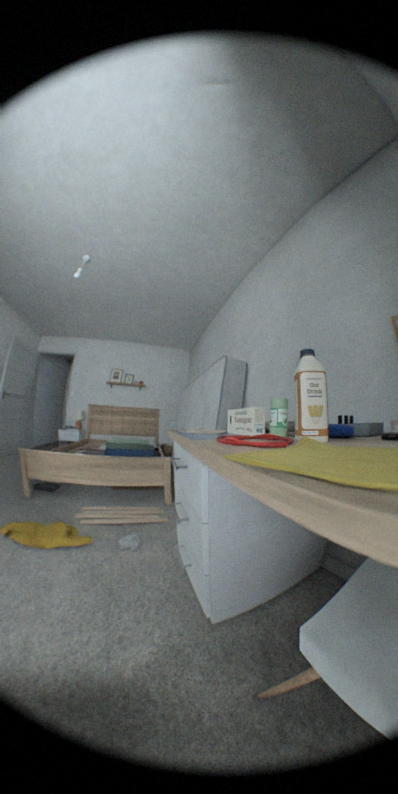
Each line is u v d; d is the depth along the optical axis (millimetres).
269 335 1197
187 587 488
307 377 359
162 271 1449
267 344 1216
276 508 115
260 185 580
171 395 3400
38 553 352
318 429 341
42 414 2551
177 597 421
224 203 746
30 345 1792
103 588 358
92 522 801
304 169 400
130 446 1359
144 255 1192
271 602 404
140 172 405
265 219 872
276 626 282
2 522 360
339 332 688
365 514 57
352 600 128
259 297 1330
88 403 2627
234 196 685
